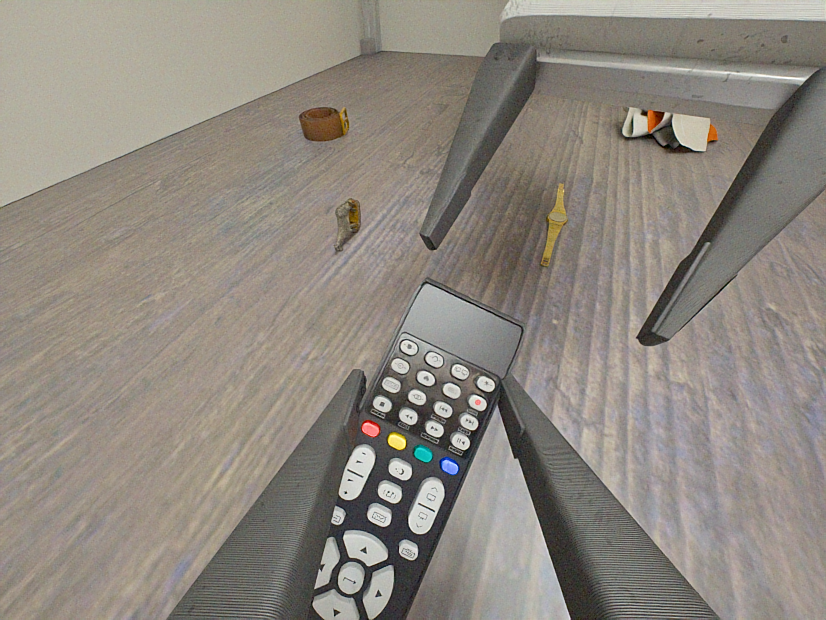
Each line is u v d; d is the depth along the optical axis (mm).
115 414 214
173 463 192
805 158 75
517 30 116
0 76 372
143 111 508
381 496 101
